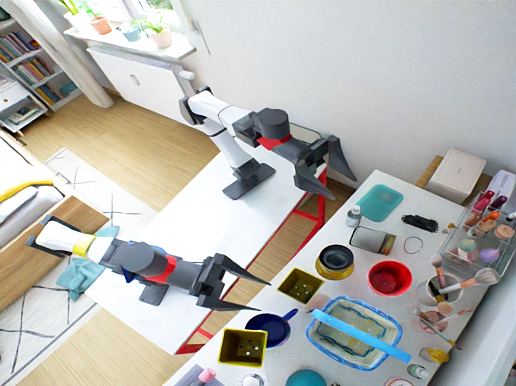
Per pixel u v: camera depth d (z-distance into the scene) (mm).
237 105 1742
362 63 979
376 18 799
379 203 934
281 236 1729
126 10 1657
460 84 823
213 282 498
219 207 1067
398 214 907
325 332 739
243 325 784
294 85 1298
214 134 889
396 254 836
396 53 865
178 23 1504
